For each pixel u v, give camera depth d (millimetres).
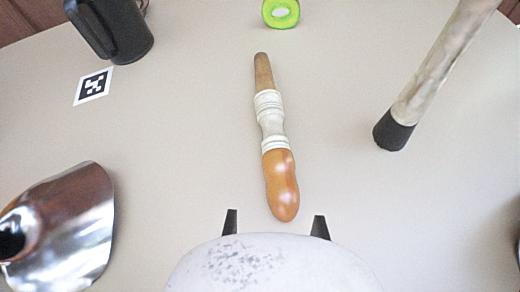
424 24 317
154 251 204
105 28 276
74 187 212
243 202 219
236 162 239
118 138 270
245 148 245
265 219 209
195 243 205
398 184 210
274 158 203
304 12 350
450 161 214
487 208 188
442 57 133
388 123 206
